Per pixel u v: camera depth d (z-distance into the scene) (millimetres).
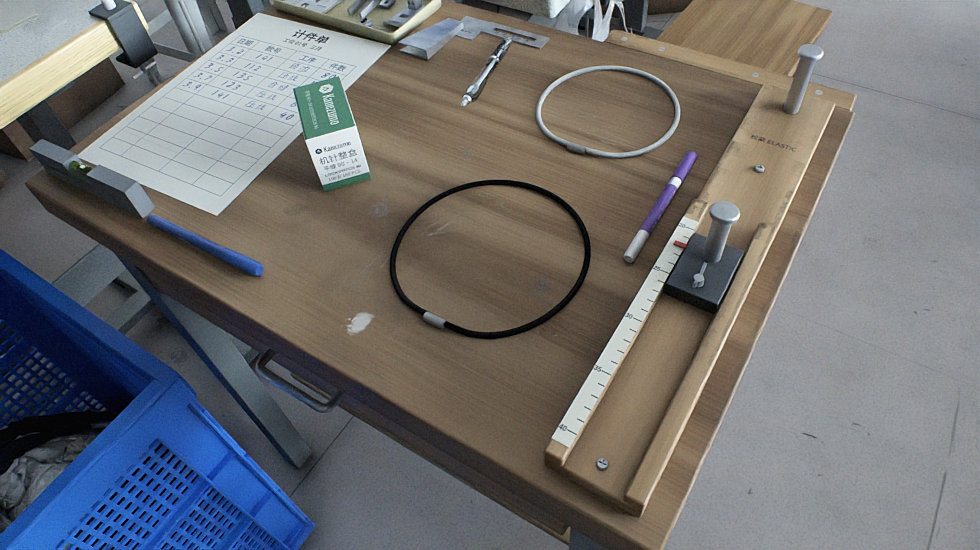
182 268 567
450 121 662
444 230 570
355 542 1131
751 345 476
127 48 842
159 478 767
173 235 584
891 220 1480
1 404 1004
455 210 584
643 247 541
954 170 1561
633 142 621
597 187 588
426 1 806
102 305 1508
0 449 857
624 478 409
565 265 535
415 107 680
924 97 1735
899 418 1189
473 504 1156
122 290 1532
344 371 490
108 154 673
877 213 1496
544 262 539
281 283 547
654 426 428
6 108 751
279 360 672
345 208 596
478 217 576
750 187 554
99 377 1148
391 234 572
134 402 688
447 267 544
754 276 483
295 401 1313
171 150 669
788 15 1239
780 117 607
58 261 1608
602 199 578
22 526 612
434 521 1143
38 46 789
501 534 1120
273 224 591
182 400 728
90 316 766
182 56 1879
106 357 881
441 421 458
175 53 1886
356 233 576
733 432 1200
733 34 1212
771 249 529
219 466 850
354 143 581
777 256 524
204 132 683
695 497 1132
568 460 419
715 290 475
